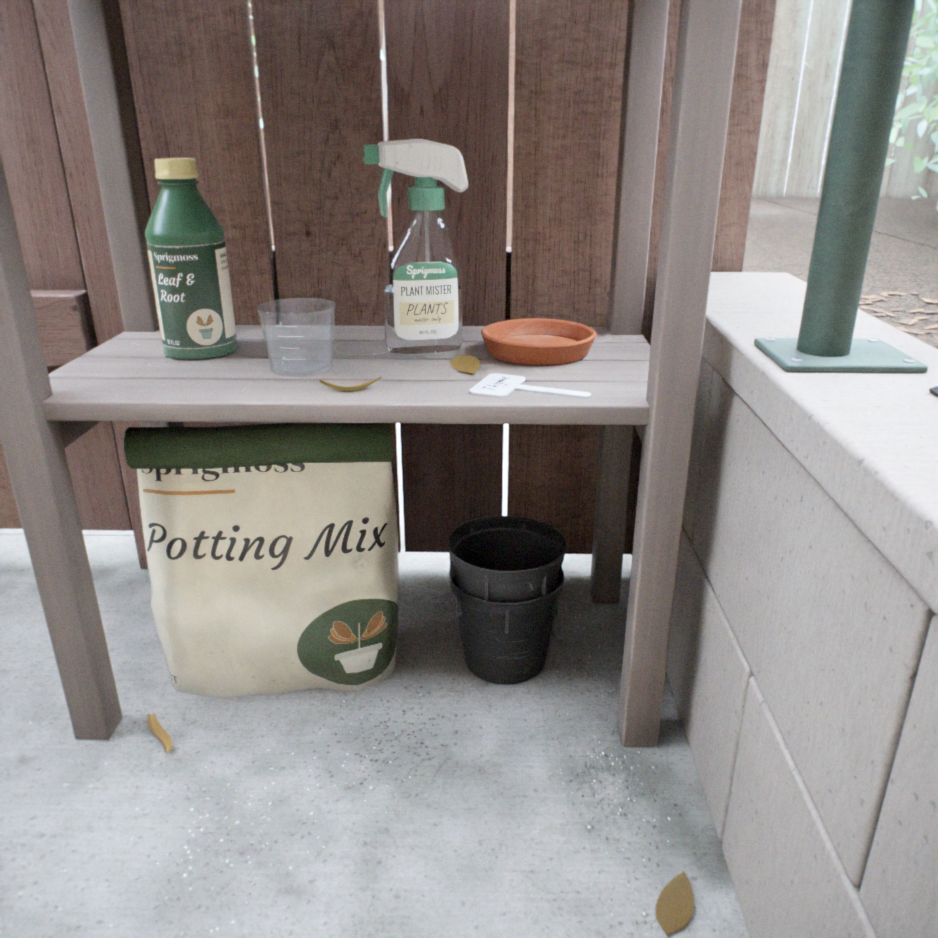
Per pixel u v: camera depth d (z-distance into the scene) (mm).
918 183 3338
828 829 479
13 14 884
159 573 841
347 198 936
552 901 653
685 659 832
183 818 730
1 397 677
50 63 884
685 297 635
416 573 1128
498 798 752
